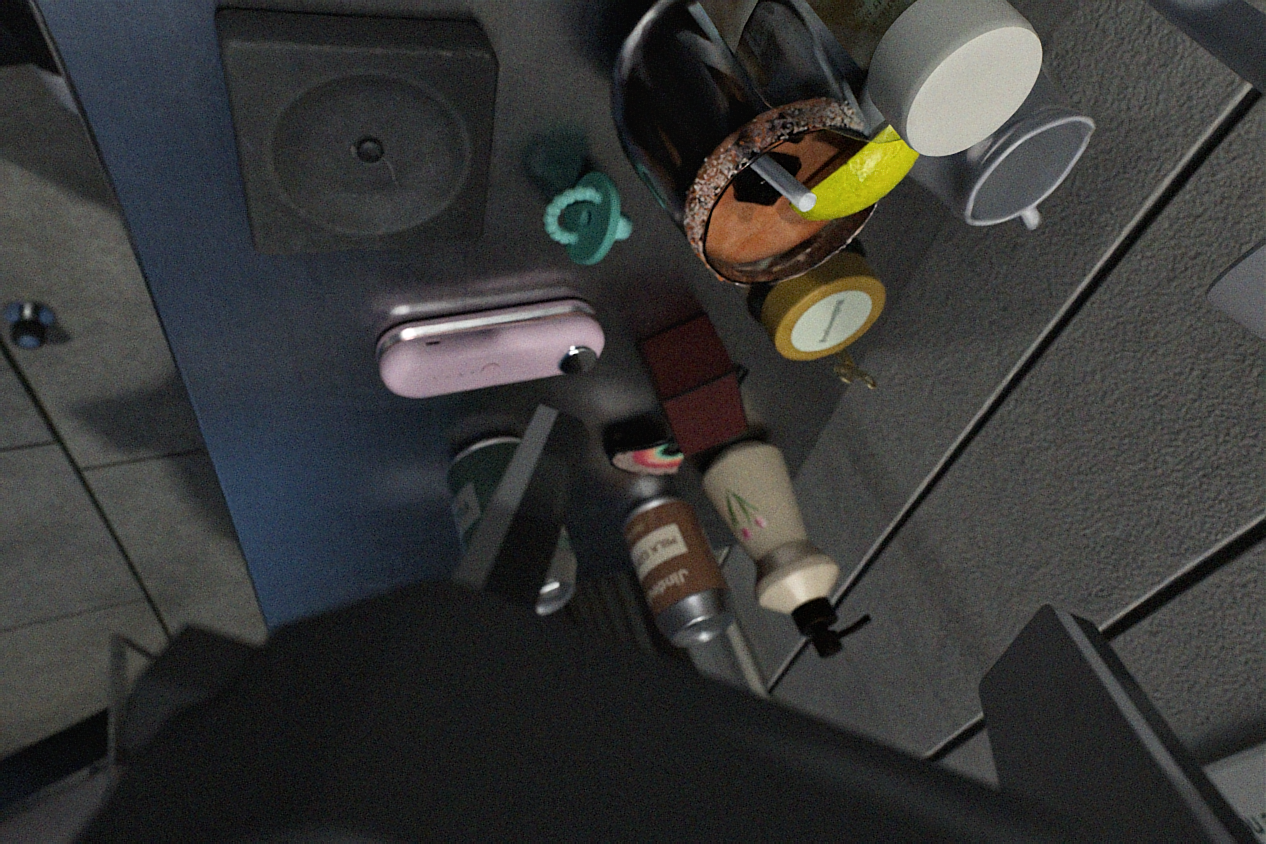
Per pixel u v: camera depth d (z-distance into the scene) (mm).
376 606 69
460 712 59
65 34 319
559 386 573
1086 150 504
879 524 746
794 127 304
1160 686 520
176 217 386
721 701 69
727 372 538
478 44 351
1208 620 485
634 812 58
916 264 603
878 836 64
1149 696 528
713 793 61
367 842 50
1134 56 471
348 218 393
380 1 343
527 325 490
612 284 512
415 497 618
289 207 375
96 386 1493
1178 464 483
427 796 54
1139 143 474
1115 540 529
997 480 609
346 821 51
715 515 813
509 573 90
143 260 397
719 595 687
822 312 448
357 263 437
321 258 428
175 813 56
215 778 58
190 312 427
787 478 706
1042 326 551
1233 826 102
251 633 2312
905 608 733
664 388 542
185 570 1991
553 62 387
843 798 66
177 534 1879
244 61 322
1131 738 112
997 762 135
